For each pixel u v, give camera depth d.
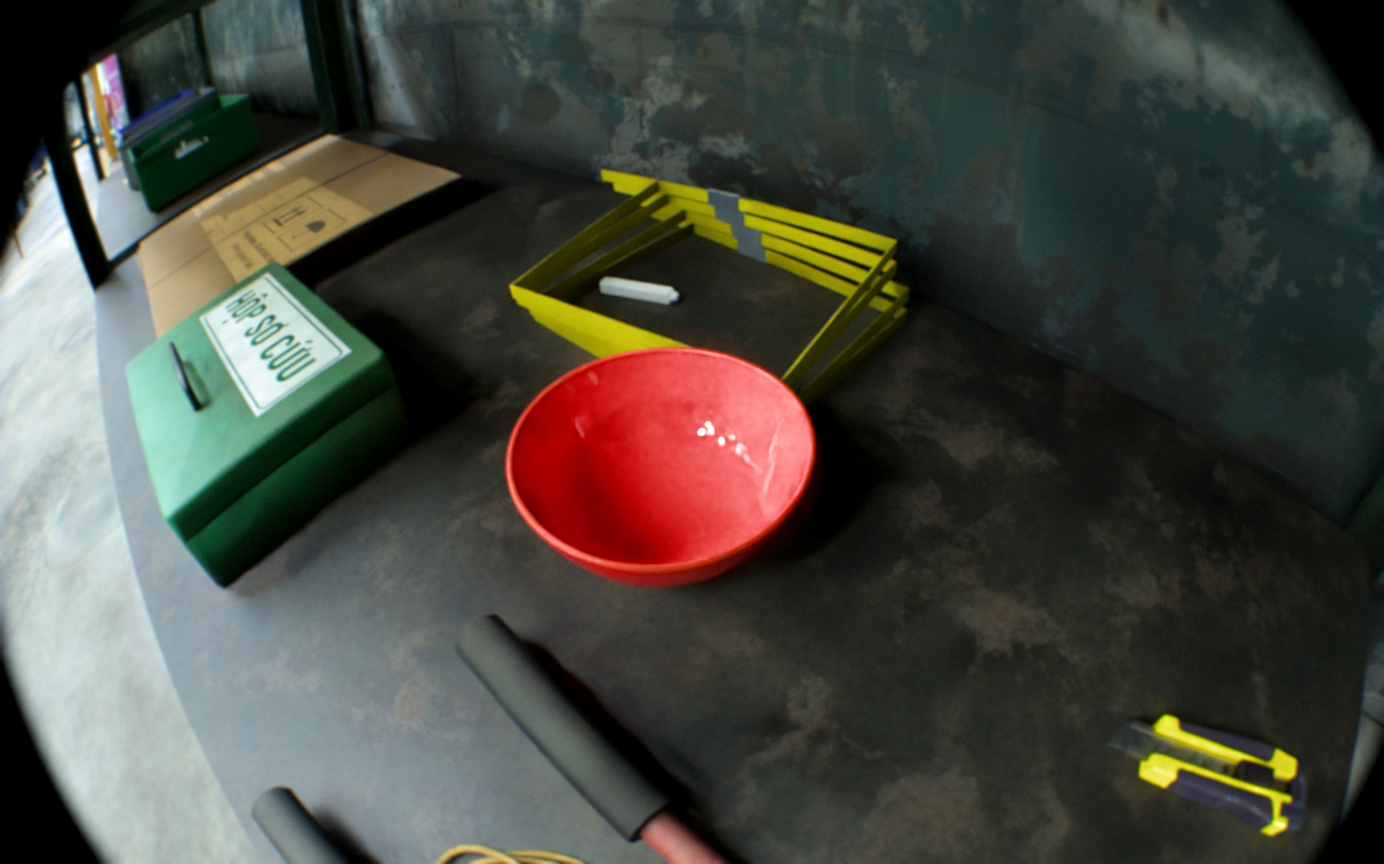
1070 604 0.343
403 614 0.350
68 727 0.419
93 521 0.643
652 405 0.420
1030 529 0.383
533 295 0.492
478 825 0.267
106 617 0.537
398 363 0.515
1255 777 0.228
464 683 0.322
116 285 0.741
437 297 0.584
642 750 0.298
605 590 0.364
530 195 0.737
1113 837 0.241
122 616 0.541
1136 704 0.292
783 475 0.374
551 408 0.386
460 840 0.260
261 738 0.285
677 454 0.417
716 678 0.325
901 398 0.469
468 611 0.353
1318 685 0.270
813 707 0.312
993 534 0.382
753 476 0.396
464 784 0.282
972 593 0.354
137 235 0.903
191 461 0.334
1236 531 0.367
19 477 0.708
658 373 0.413
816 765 0.290
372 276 0.626
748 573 0.370
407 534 0.391
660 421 0.422
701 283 0.579
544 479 0.374
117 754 0.417
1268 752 0.237
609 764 0.264
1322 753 0.235
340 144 0.889
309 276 0.622
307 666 0.322
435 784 0.280
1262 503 0.383
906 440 0.439
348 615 0.348
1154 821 0.242
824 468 0.424
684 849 0.242
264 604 0.349
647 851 0.261
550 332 0.534
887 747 0.294
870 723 0.304
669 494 0.402
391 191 0.692
